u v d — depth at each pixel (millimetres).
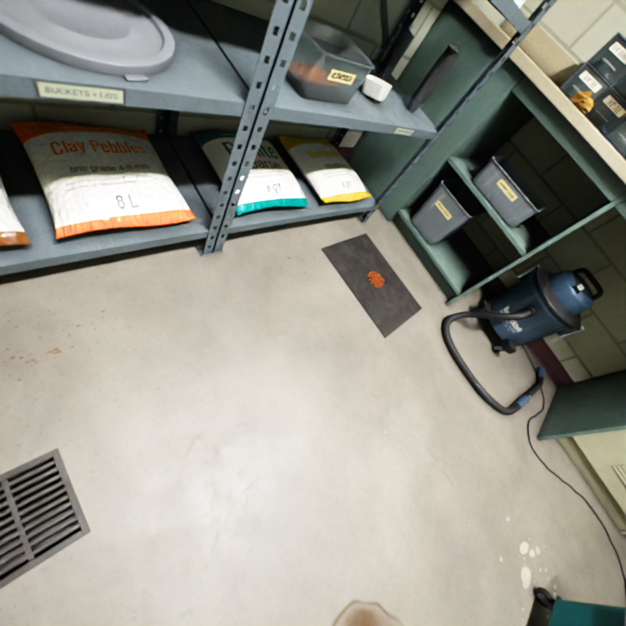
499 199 1334
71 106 840
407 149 1536
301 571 762
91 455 672
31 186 753
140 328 850
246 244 1177
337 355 1141
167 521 683
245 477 805
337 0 977
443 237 1611
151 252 972
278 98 705
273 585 720
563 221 1584
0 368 662
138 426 742
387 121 979
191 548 680
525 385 1679
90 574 584
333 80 759
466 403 1366
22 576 540
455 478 1140
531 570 1110
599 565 1304
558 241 1628
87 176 731
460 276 1677
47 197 708
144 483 695
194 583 654
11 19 411
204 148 1053
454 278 1634
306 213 1233
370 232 1623
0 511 620
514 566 1082
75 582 569
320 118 788
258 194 1041
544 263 1711
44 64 426
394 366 1255
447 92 1314
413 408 1200
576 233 1558
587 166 1061
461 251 1830
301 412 968
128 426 732
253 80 592
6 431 620
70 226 707
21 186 741
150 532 659
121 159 809
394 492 992
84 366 743
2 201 641
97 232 784
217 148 1041
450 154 1393
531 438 1484
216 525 724
